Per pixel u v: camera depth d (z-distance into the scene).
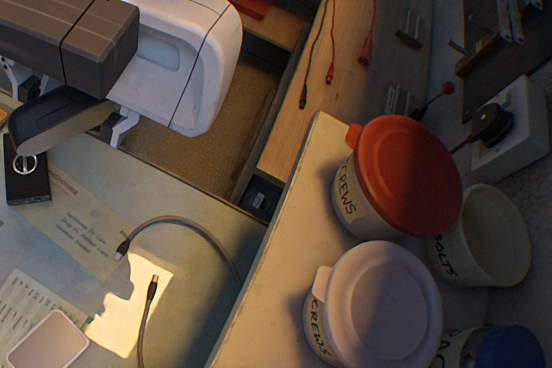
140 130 1.586
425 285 0.253
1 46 0.152
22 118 0.289
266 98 1.484
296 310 0.311
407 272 0.257
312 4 1.435
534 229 0.282
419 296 0.251
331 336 0.245
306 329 0.297
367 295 0.252
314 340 0.285
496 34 0.424
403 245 0.329
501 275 0.284
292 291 0.317
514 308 0.271
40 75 1.688
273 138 0.592
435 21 0.693
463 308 0.305
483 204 0.307
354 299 0.252
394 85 0.616
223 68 0.189
